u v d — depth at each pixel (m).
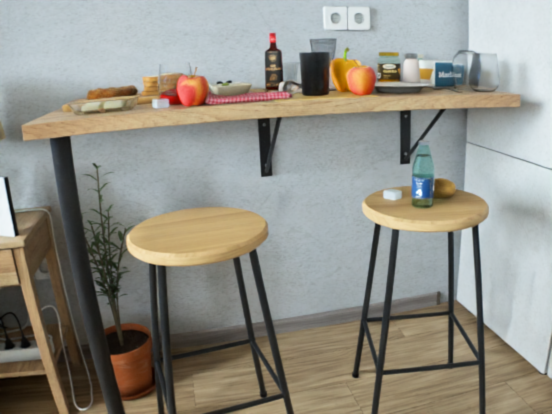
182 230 1.121
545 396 1.464
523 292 1.604
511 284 1.667
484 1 1.619
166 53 1.523
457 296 2.044
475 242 1.223
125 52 1.483
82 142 1.516
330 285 1.926
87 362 1.681
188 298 1.769
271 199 1.763
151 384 1.568
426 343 1.811
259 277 1.111
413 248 1.992
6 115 1.415
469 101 1.305
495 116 1.660
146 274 1.699
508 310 1.695
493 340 1.804
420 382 1.586
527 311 1.588
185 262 0.988
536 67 1.419
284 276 1.858
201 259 0.993
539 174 1.472
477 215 1.185
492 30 1.604
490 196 1.746
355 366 1.608
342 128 1.769
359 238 1.907
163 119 1.090
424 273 2.042
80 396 1.489
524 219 1.568
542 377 1.560
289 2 1.593
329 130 1.757
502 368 1.630
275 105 1.158
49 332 1.546
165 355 1.045
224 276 1.788
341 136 1.776
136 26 1.471
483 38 1.661
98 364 1.244
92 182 1.560
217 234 1.093
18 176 1.477
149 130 1.574
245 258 1.793
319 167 1.783
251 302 1.847
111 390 1.275
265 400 1.168
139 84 1.524
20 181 1.483
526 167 1.530
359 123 1.782
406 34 1.742
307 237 1.843
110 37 1.456
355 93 1.261
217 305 1.810
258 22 1.583
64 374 1.600
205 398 1.518
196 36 1.537
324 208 1.831
